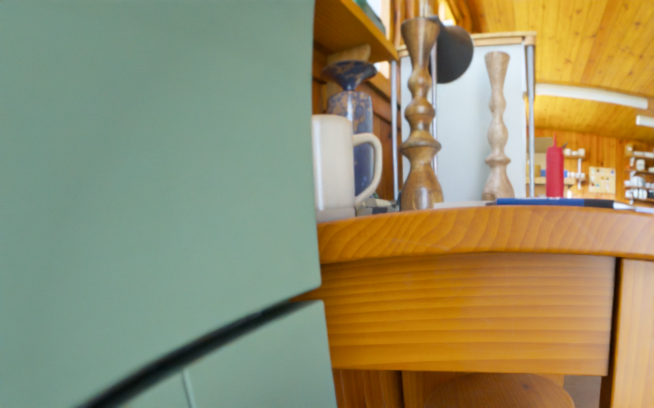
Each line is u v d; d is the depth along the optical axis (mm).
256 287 90
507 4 1924
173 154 53
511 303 263
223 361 78
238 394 84
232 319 81
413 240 227
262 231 90
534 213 214
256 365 92
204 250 68
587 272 250
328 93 606
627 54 2394
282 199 98
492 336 273
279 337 103
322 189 265
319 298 278
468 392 746
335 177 270
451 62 617
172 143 52
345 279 271
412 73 385
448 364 284
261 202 88
